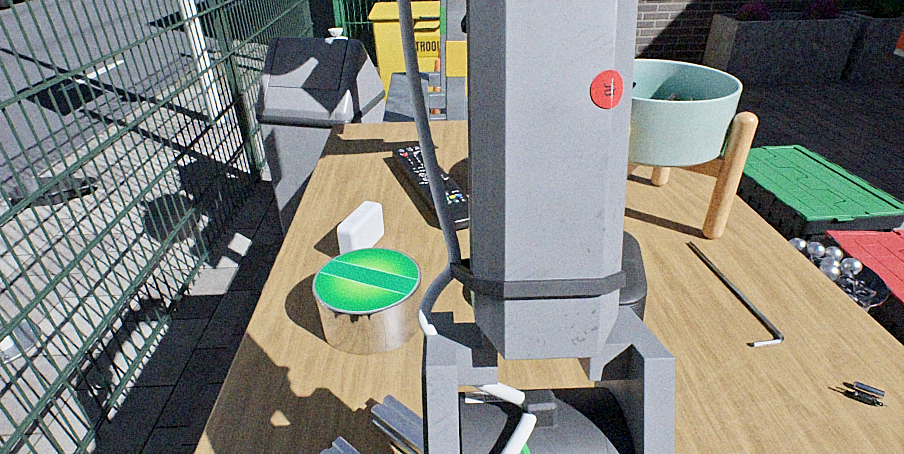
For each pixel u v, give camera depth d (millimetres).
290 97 1723
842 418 390
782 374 427
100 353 1659
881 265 1523
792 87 3985
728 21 3908
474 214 159
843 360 439
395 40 3487
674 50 4265
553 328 160
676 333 470
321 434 384
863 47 3931
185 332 1737
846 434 378
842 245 1603
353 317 429
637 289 446
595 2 137
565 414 185
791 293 516
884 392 402
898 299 1382
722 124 524
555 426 180
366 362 445
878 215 1777
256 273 2017
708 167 569
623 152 154
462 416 185
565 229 152
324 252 590
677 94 639
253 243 2201
